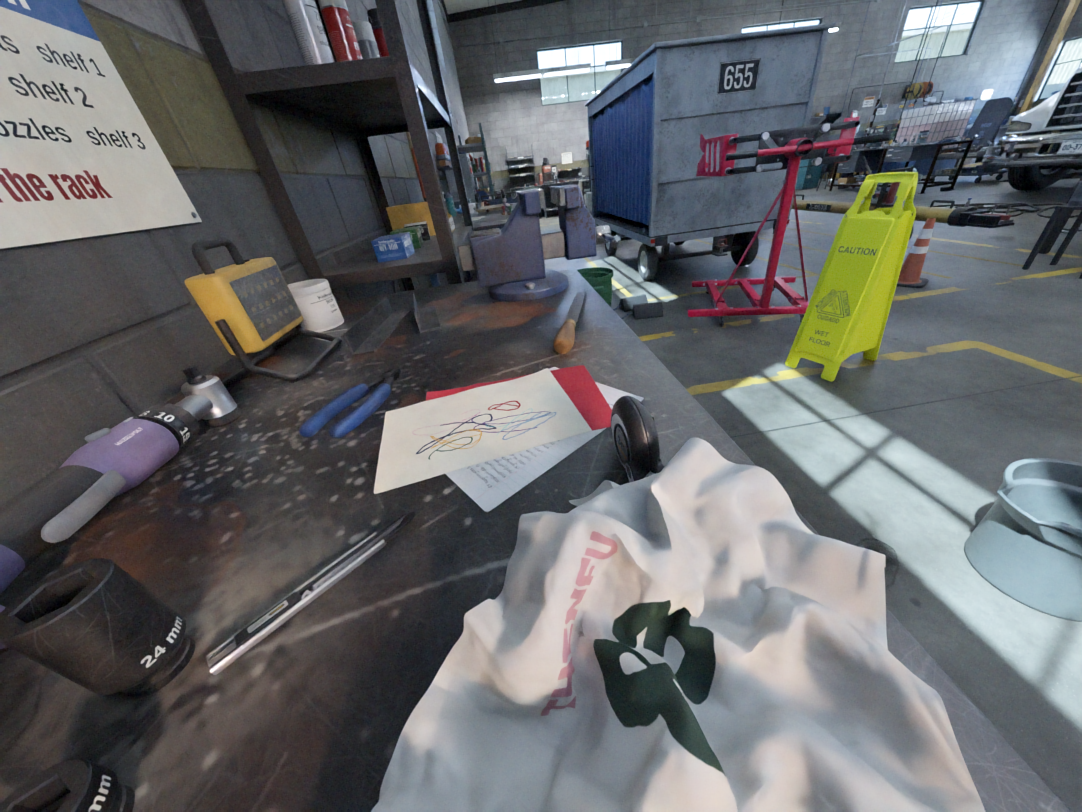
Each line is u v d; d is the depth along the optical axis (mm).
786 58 2917
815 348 2027
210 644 226
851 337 1874
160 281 573
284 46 1068
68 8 501
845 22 10323
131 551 299
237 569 272
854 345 1993
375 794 161
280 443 412
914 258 3000
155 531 315
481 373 507
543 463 332
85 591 176
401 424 415
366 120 1340
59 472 306
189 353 603
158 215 582
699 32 10021
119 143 540
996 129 7500
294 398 506
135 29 606
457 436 380
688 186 3307
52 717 201
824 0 10018
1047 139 5208
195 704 199
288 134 1010
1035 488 1049
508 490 308
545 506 290
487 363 533
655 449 274
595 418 382
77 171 479
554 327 628
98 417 462
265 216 854
